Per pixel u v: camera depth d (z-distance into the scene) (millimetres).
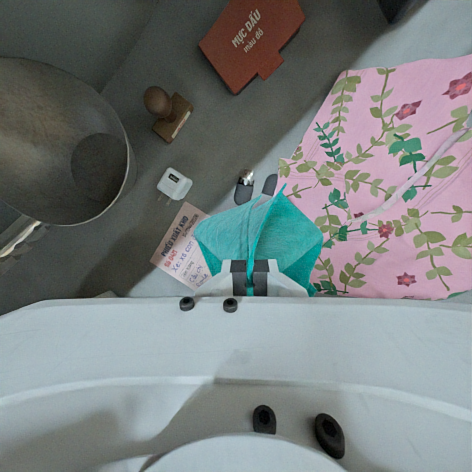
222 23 310
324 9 308
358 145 308
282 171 315
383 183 304
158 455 60
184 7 330
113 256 370
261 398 71
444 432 68
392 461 62
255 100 325
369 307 97
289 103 319
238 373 75
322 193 300
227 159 335
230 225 238
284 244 240
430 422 69
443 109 285
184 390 74
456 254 289
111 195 359
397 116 297
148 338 88
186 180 318
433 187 290
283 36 301
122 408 71
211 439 50
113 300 108
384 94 295
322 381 72
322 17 309
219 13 324
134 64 344
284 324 91
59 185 348
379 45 303
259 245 239
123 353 83
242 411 68
